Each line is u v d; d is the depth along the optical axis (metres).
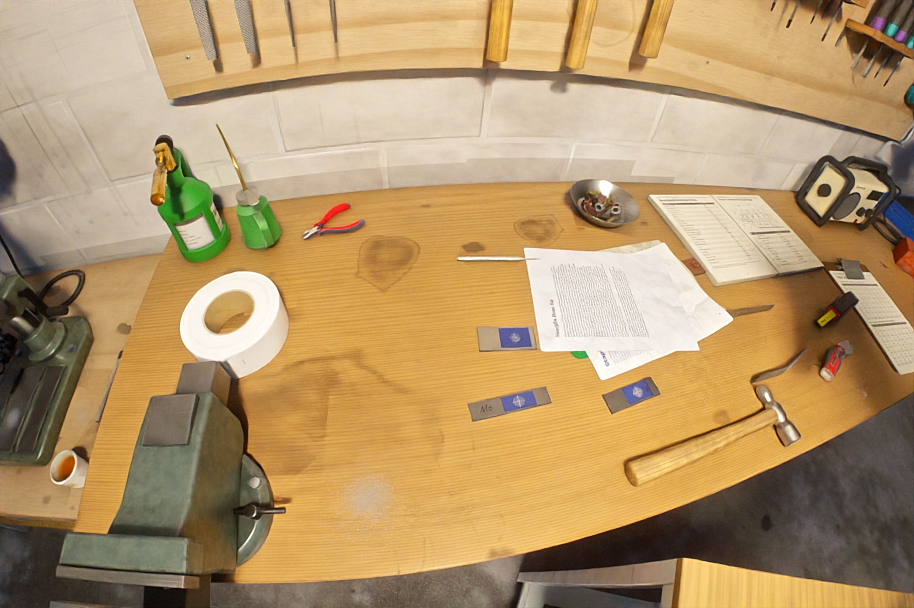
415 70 0.597
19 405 0.476
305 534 0.374
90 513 0.347
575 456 0.446
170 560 0.216
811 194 0.847
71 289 0.696
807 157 0.849
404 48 0.531
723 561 1.045
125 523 0.246
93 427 0.509
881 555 0.967
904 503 1.086
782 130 0.770
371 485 0.416
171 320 0.544
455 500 0.410
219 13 0.429
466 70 0.610
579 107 0.694
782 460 0.432
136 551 0.215
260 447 0.433
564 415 0.482
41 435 0.456
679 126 0.746
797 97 0.651
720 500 1.188
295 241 0.667
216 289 0.521
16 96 0.433
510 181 0.819
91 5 0.384
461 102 0.658
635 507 0.404
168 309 0.557
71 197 0.614
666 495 0.412
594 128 0.736
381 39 0.514
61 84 0.451
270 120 0.618
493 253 0.666
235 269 0.619
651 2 0.500
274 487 0.404
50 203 0.607
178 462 0.297
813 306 0.630
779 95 0.647
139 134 0.566
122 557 0.210
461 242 0.680
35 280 0.707
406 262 0.643
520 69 0.584
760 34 0.539
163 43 0.436
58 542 0.934
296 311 0.569
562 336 0.558
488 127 0.709
